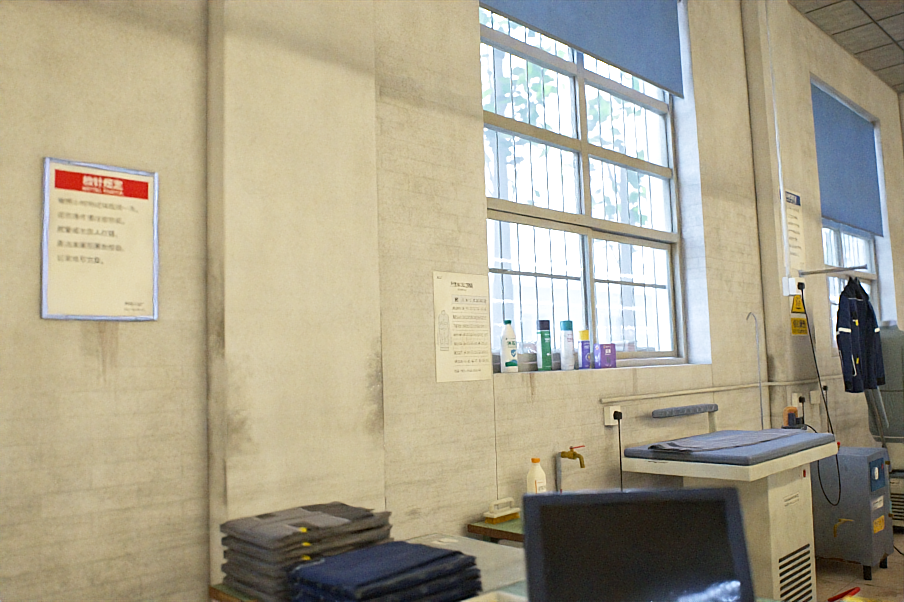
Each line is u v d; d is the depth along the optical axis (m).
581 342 3.566
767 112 4.880
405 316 2.697
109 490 1.932
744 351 4.605
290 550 1.750
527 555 1.270
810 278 5.168
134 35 2.076
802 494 3.494
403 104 2.774
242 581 1.849
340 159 2.401
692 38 4.470
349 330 2.371
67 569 1.843
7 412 1.780
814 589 3.517
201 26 2.224
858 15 5.916
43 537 1.811
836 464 4.218
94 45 1.996
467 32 3.055
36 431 1.822
